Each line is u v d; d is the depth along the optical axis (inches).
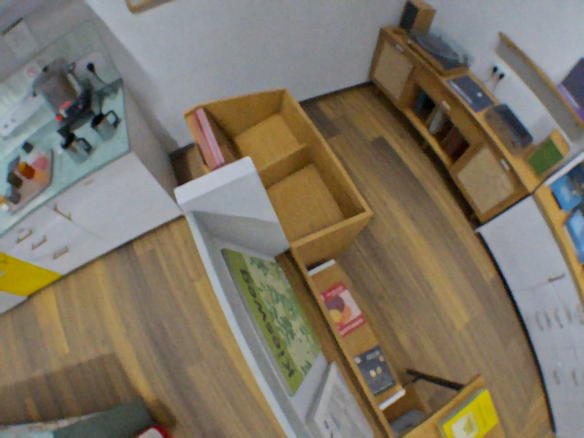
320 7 57.27
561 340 44.56
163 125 69.89
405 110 82.97
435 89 64.39
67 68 33.23
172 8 41.95
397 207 77.46
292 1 52.86
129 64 48.11
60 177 39.48
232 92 72.36
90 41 37.33
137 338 61.99
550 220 44.22
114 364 58.49
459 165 69.02
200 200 10.46
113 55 43.78
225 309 9.31
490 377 56.99
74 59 38.17
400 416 48.21
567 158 44.68
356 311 48.56
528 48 41.81
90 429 31.43
